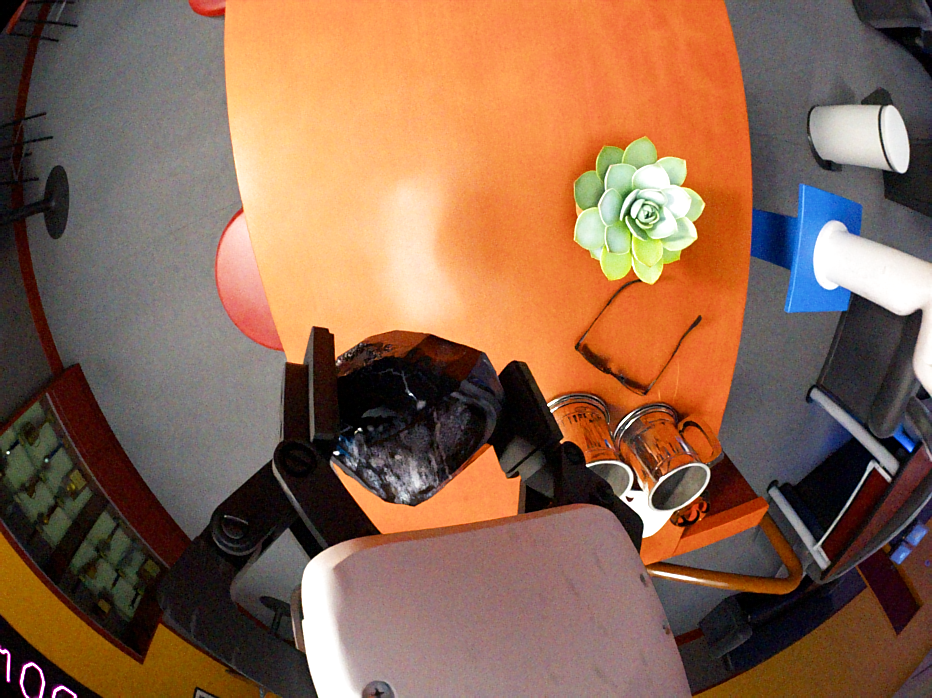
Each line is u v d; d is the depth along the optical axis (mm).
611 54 268
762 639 2324
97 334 1396
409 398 102
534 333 406
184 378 1571
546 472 126
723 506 685
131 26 586
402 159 316
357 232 346
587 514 97
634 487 536
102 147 910
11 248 774
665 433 411
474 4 242
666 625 77
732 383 1334
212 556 50
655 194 242
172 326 1431
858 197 931
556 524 88
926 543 1854
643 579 87
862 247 309
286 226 336
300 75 263
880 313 929
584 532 90
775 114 825
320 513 66
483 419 122
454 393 105
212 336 1474
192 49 819
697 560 2051
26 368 1032
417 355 106
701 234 358
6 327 806
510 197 339
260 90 263
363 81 275
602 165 250
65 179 892
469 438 125
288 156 303
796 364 1317
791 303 441
